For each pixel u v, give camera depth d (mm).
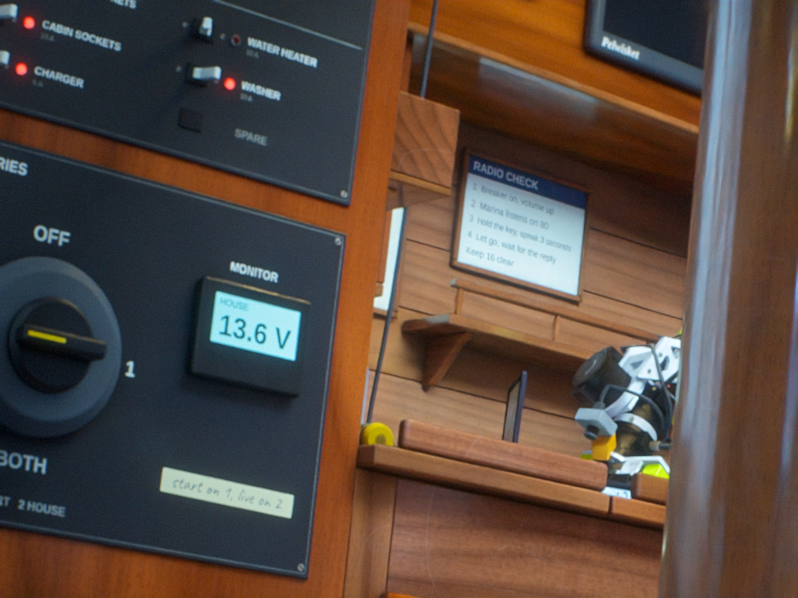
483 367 2885
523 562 2116
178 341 1868
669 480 982
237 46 1914
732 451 948
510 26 2602
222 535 1891
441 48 2548
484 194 2887
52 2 1792
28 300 1746
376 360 2772
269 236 1932
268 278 1930
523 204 2930
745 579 938
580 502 2132
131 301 1838
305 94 1961
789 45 967
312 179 1964
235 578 1902
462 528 2069
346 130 1990
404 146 2069
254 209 1922
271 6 1939
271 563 1924
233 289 1892
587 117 2802
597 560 2178
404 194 2109
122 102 1836
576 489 2129
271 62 1938
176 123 1871
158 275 1856
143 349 1845
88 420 1792
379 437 2064
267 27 1935
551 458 2111
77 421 1780
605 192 3036
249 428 1913
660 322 3096
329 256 1974
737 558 940
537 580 2127
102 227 1821
